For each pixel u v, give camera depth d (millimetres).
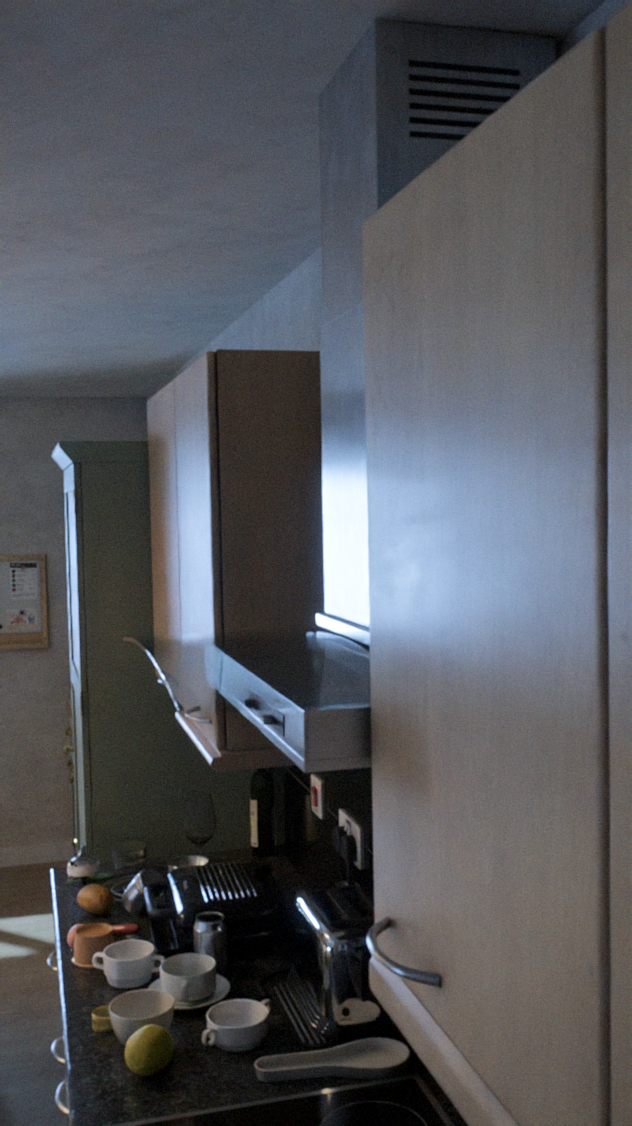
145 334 3541
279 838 2917
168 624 2548
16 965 4371
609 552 622
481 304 779
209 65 1367
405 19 1247
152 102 1490
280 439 1956
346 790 2281
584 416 643
